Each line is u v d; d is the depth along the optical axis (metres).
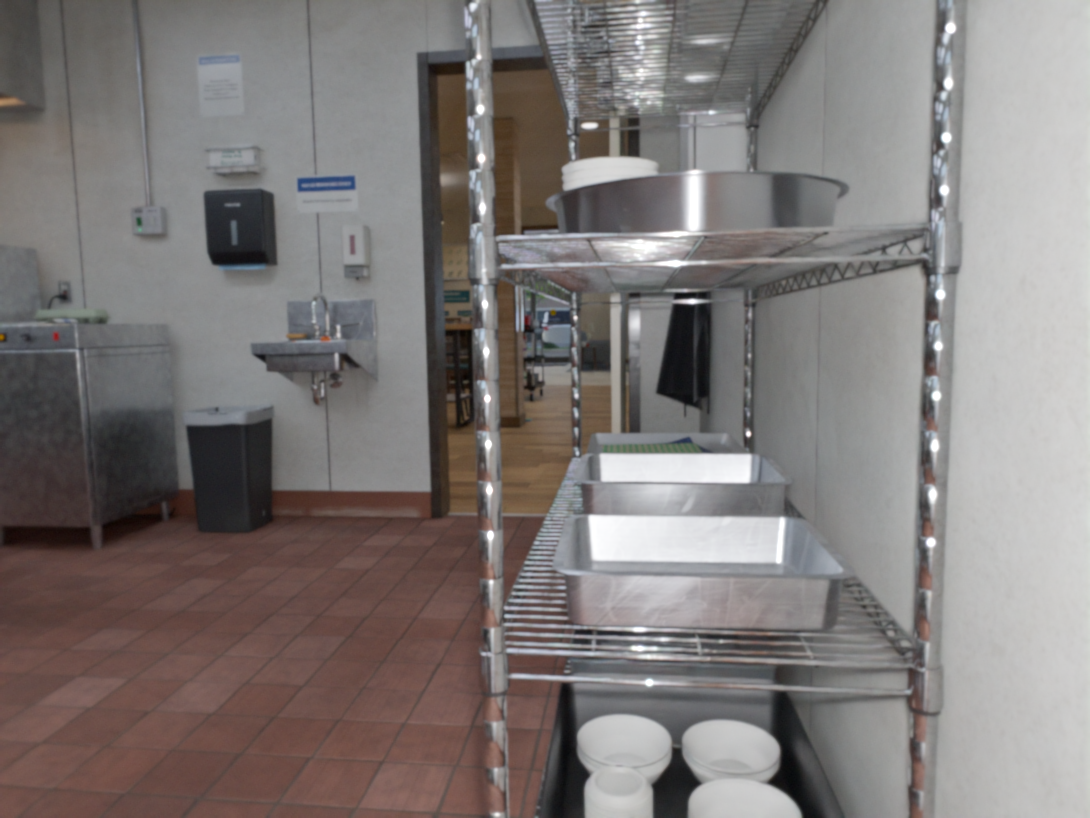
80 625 2.396
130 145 3.675
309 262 3.630
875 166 0.935
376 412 3.669
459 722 1.765
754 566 1.031
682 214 0.765
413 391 3.636
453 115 6.639
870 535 0.959
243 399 3.744
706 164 2.039
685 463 1.352
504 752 0.790
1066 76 0.521
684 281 1.492
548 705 1.838
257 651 2.178
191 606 2.550
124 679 2.014
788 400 1.471
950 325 0.688
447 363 10.274
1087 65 0.497
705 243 0.804
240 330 3.708
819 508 1.223
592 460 1.364
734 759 1.271
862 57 0.986
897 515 0.860
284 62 3.542
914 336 0.806
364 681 1.980
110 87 3.656
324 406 3.697
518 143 7.040
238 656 2.151
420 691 1.920
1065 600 0.525
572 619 0.847
